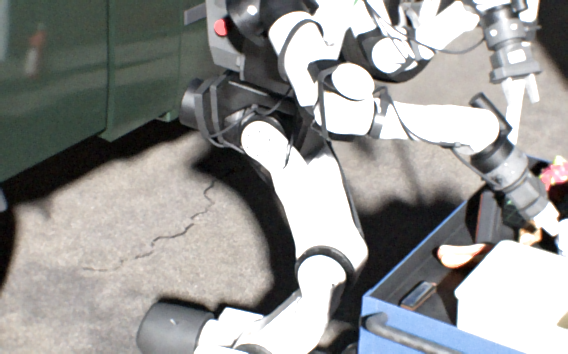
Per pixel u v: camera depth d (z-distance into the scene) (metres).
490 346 1.991
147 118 3.614
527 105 5.186
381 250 3.975
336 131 2.125
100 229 4.024
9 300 3.603
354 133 2.121
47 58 3.093
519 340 2.007
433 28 2.628
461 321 2.057
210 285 3.728
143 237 3.986
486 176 2.147
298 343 2.796
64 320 3.517
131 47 3.405
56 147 3.249
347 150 4.686
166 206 4.194
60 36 3.113
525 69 2.541
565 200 2.494
